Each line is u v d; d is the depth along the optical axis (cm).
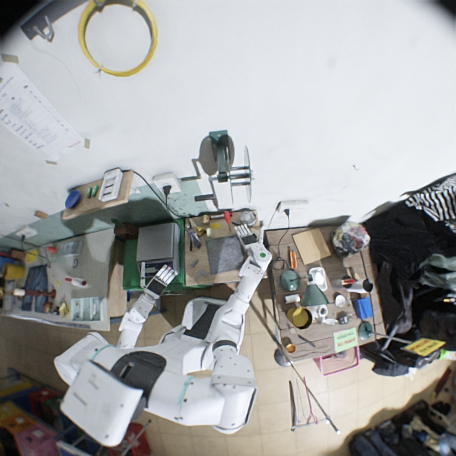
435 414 90.2
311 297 67.9
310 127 39.5
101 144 34.4
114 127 30.9
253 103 32.3
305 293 72.5
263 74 25.0
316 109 33.5
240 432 115.9
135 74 20.4
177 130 37.4
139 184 55.9
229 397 25.3
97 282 77.2
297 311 93.2
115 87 21.4
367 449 83.3
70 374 22.3
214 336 50.4
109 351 28.0
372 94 25.9
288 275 108.6
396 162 50.3
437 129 28.9
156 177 52.4
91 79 17.5
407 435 78.9
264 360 135.8
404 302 82.5
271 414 120.9
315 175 62.6
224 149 46.4
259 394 127.1
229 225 78.2
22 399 77.2
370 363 128.8
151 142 39.2
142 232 77.1
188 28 14.4
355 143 44.0
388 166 53.5
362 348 125.0
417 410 95.4
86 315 71.9
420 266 69.2
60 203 51.8
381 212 103.0
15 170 26.5
